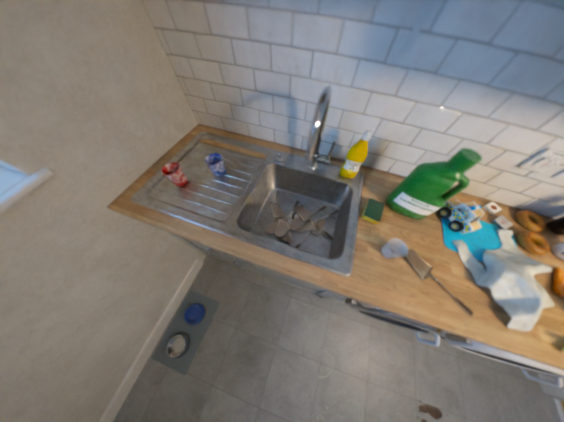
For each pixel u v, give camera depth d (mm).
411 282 515
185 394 963
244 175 720
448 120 526
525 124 466
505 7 321
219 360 1057
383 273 526
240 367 1045
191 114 839
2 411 454
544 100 413
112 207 600
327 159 696
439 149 611
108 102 516
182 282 1182
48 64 379
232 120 806
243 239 558
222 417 923
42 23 349
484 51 382
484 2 326
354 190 699
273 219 799
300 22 447
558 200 610
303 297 1280
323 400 984
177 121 776
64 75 410
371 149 702
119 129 568
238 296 1259
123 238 695
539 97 412
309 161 734
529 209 684
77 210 522
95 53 451
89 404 734
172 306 1131
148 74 599
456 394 1019
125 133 589
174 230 565
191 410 929
